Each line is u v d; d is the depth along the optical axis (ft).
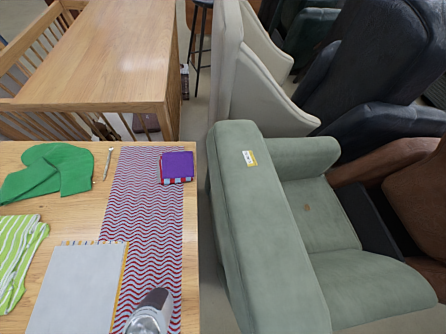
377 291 1.460
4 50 2.132
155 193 1.377
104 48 2.095
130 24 2.426
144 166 1.496
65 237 1.188
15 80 2.249
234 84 1.975
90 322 0.965
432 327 2.911
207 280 3.104
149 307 0.743
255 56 1.725
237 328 2.792
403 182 2.441
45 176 1.352
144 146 1.605
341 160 3.868
